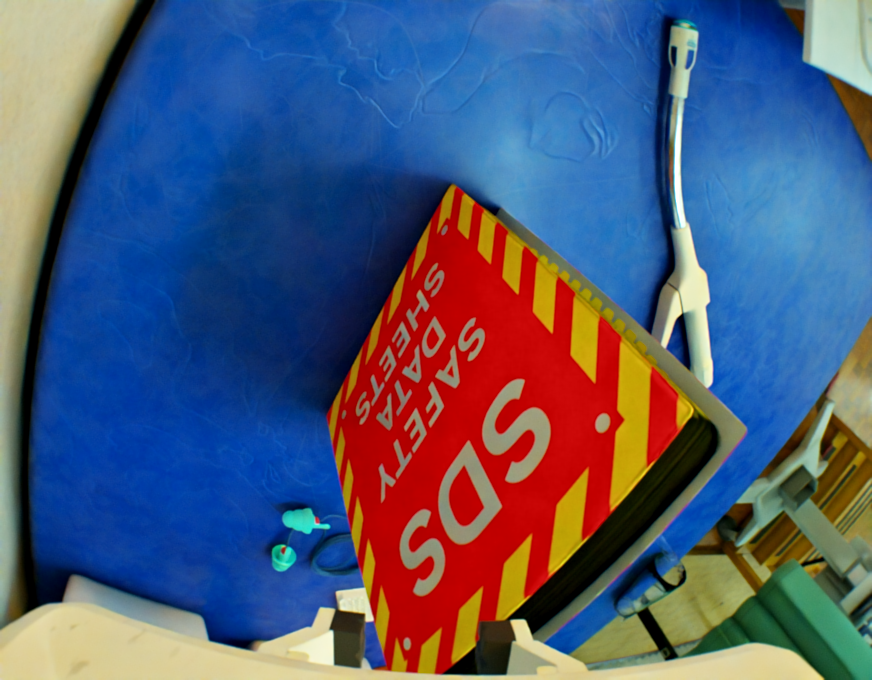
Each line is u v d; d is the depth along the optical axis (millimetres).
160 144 355
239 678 89
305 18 341
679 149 463
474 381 321
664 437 194
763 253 599
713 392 704
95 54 299
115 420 458
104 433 461
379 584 338
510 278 322
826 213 606
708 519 930
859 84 364
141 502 516
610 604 997
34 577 541
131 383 445
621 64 426
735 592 2687
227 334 453
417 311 418
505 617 231
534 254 312
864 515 3504
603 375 234
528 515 244
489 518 267
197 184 381
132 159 353
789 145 527
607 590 945
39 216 346
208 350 455
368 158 413
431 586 288
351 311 478
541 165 457
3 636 65
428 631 275
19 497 514
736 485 897
